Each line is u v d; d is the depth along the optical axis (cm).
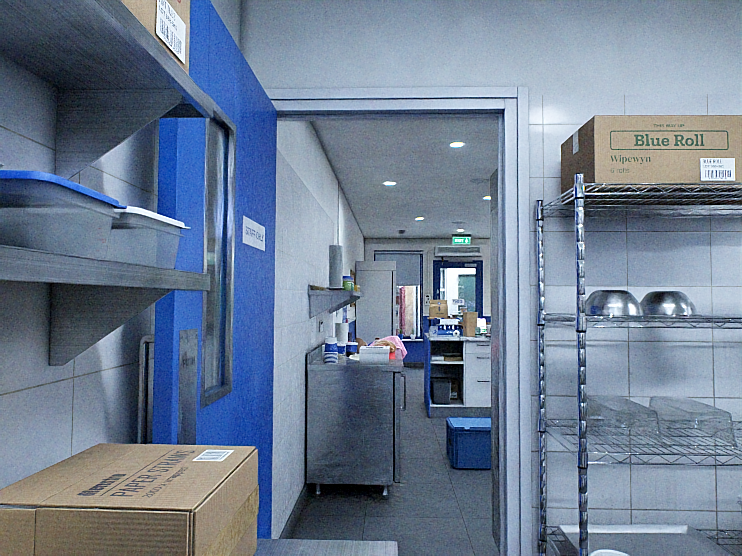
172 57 79.0
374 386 349.9
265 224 179.8
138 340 120.2
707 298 189.3
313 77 197.8
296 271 317.6
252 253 163.2
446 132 393.5
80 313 88.9
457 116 199.7
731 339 188.4
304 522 313.4
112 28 70.3
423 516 323.0
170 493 68.4
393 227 907.3
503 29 196.1
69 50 76.6
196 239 116.6
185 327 110.5
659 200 172.9
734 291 189.1
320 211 422.2
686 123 155.1
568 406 189.3
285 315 285.3
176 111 97.0
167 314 104.8
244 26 199.6
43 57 78.8
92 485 71.1
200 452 86.7
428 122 371.6
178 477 74.5
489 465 414.2
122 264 64.5
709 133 154.9
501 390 194.7
